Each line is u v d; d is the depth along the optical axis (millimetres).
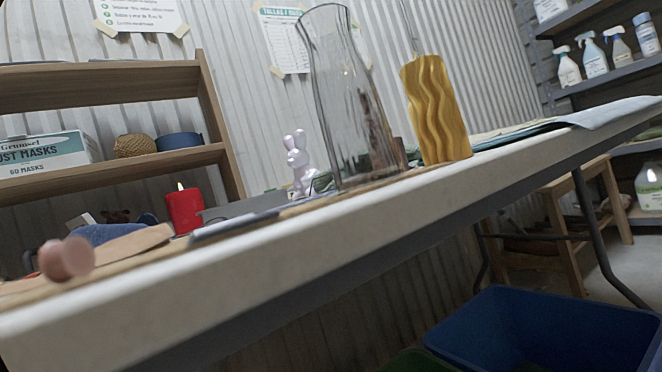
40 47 736
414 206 252
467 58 1673
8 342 122
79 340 135
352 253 215
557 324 828
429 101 371
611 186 1462
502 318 960
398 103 1333
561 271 1175
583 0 1488
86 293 143
